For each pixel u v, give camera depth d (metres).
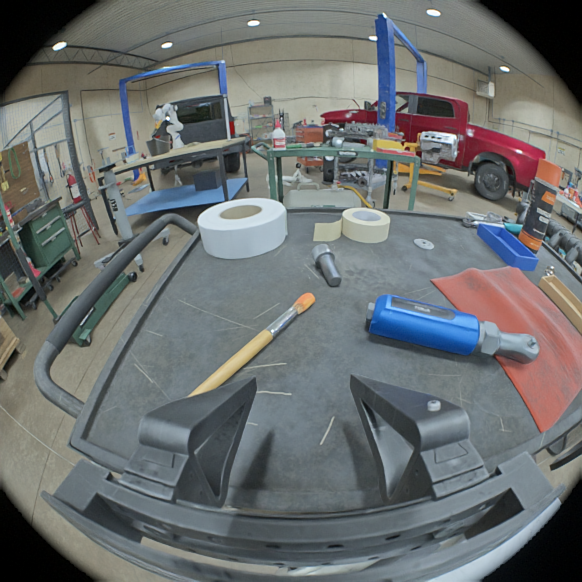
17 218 1.304
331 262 0.326
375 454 0.090
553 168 0.245
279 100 7.628
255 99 7.609
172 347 0.248
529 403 0.148
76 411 0.179
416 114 3.825
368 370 0.217
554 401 0.135
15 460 0.485
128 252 0.360
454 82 5.979
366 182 2.577
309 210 0.533
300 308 0.277
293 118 8.096
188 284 0.341
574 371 0.148
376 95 7.145
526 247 0.381
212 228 0.363
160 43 4.499
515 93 4.230
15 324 1.381
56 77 2.585
